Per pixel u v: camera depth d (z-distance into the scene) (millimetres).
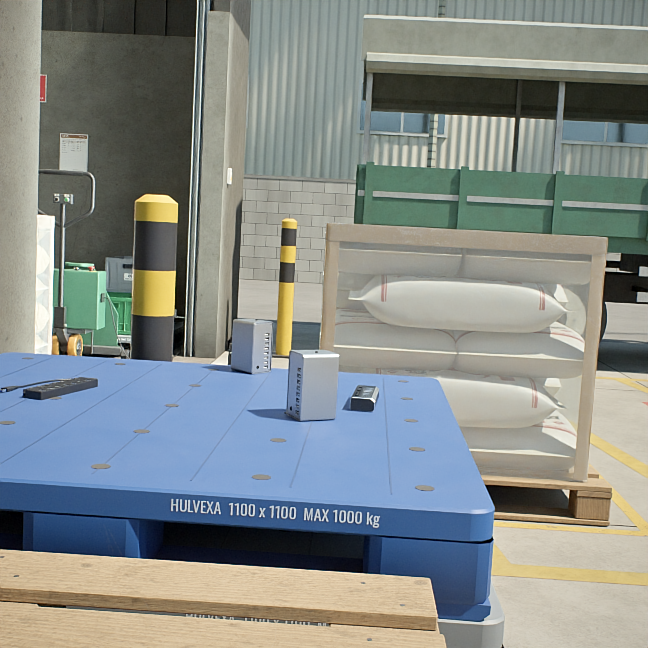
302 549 1434
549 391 3612
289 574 1078
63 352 6119
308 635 919
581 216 6669
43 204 7338
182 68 7176
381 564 1195
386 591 1043
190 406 1754
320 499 1195
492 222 6704
